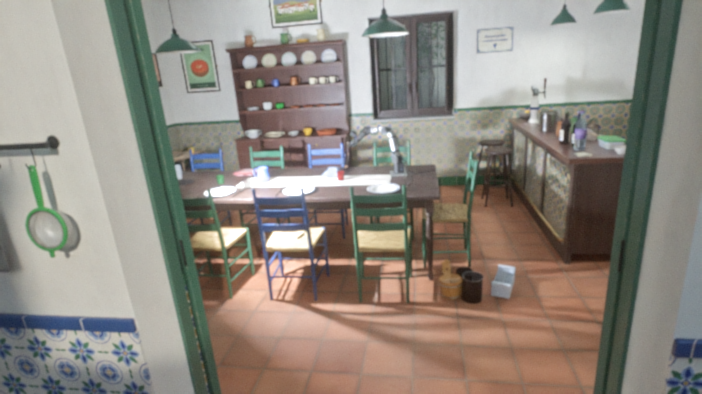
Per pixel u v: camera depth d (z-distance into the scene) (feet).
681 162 3.008
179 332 4.632
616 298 4.102
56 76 3.281
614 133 17.417
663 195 3.242
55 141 3.452
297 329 9.449
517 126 16.168
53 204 3.671
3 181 3.679
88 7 3.446
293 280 11.648
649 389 3.498
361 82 18.438
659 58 3.181
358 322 9.541
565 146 11.866
